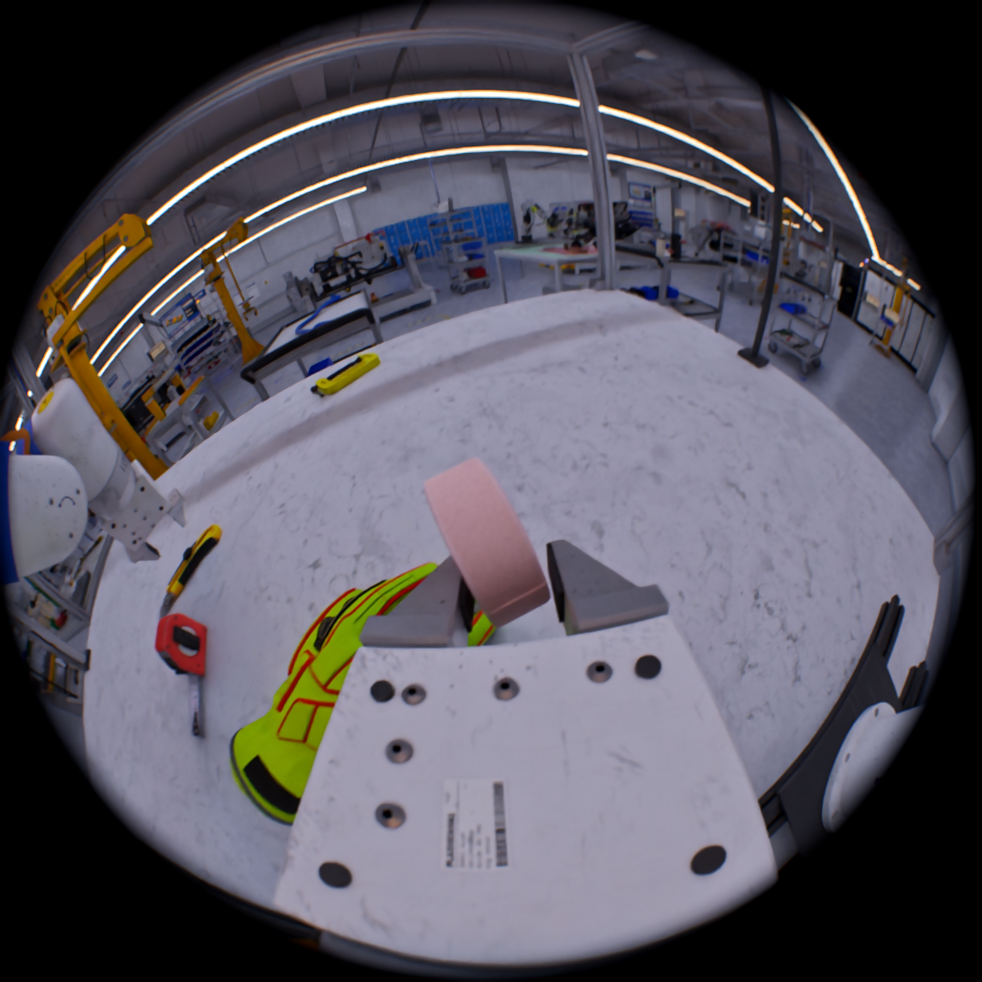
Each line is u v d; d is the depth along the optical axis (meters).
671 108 1.768
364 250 3.023
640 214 5.591
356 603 0.190
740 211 7.939
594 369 0.452
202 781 0.117
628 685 0.051
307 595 0.276
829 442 0.266
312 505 0.361
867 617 0.113
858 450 0.237
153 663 0.214
